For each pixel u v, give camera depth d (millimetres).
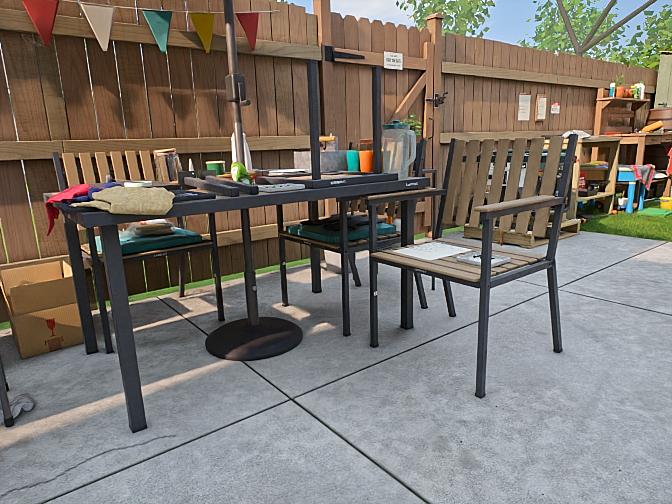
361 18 3429
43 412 1609
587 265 3195
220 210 1472
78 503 1186
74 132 2429
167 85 2674
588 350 1932
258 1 2924
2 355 2080
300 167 2480
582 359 1856
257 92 3023
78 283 1985
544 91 5102
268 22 2989
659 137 5695
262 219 3202
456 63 4089
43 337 2071
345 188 1769
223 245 3012
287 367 1874
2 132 2245
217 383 1766
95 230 2569
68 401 1675
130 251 2047
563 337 2065
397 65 3668
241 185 1613
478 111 4450
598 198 5340
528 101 4937
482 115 4499
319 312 2477
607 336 2060
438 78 3981
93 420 1551
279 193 1596
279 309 2543
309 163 2407
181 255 2680
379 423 1479
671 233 4064
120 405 1636
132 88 2563
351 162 2296
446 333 2153
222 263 3072
